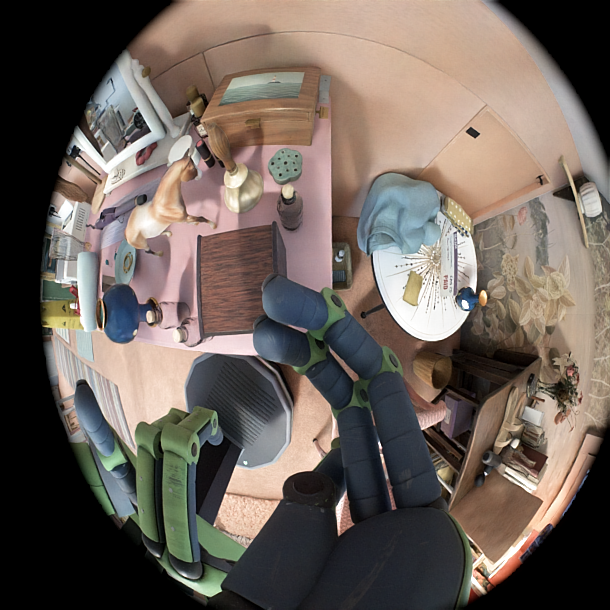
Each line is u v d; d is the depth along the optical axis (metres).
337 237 1.127
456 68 0.201
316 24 0.161
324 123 0.334
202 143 0.229
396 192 0.605
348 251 1.076
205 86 0.233
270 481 0.981
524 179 0.488
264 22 0.133
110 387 0.705
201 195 0.288
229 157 0.206
